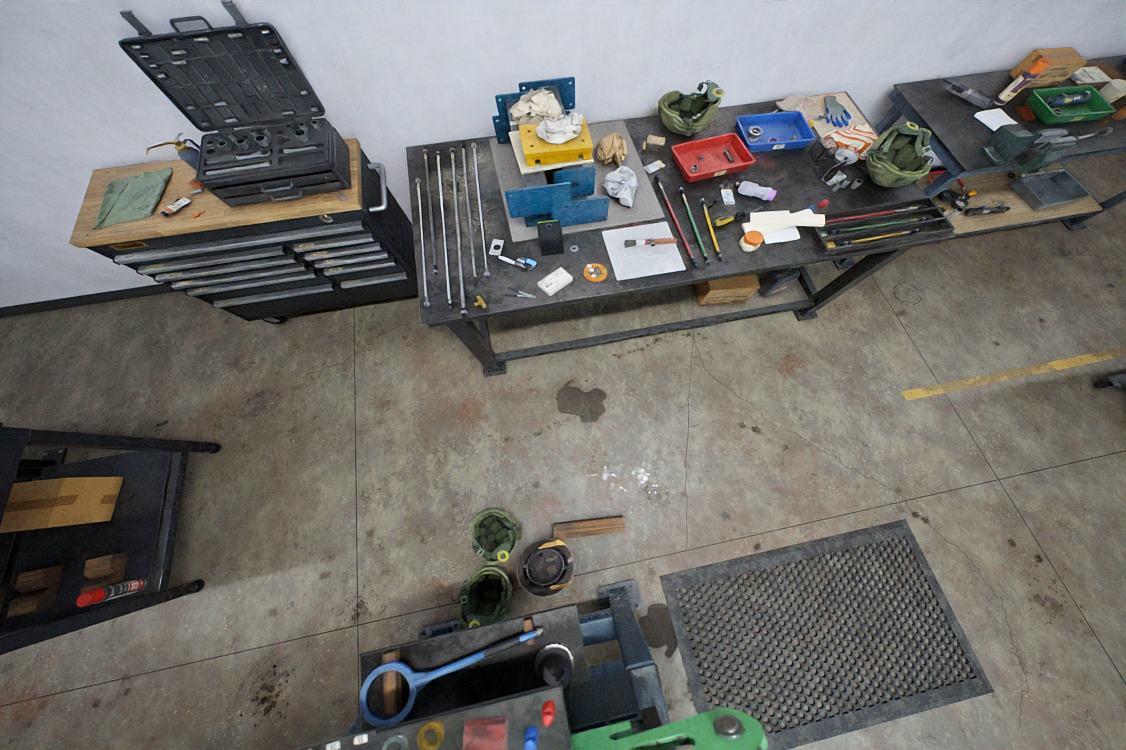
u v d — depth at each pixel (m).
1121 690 1.711
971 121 1.828
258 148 1.415
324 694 1.675
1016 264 2.595
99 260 2.076
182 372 2.236
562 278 1.428
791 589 1.847
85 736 1.613
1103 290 2.523
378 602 1.808
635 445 2.103
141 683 1.683
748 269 1.488
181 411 2.148
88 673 1.694
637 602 1.806
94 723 1.629
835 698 1.680
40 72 1.256
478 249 1.511
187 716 1.642
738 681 1.700
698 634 1.765
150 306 2.400
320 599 1.811
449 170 1.670
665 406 2.189
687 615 1.793
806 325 2.399
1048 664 1.745
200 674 1.697
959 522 1.970
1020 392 2.245
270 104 1.429
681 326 2.204
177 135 1.453
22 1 1.095
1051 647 1.769
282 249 1.651
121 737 1.613
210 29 1.207
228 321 2.366
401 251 1.921
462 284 1.427
